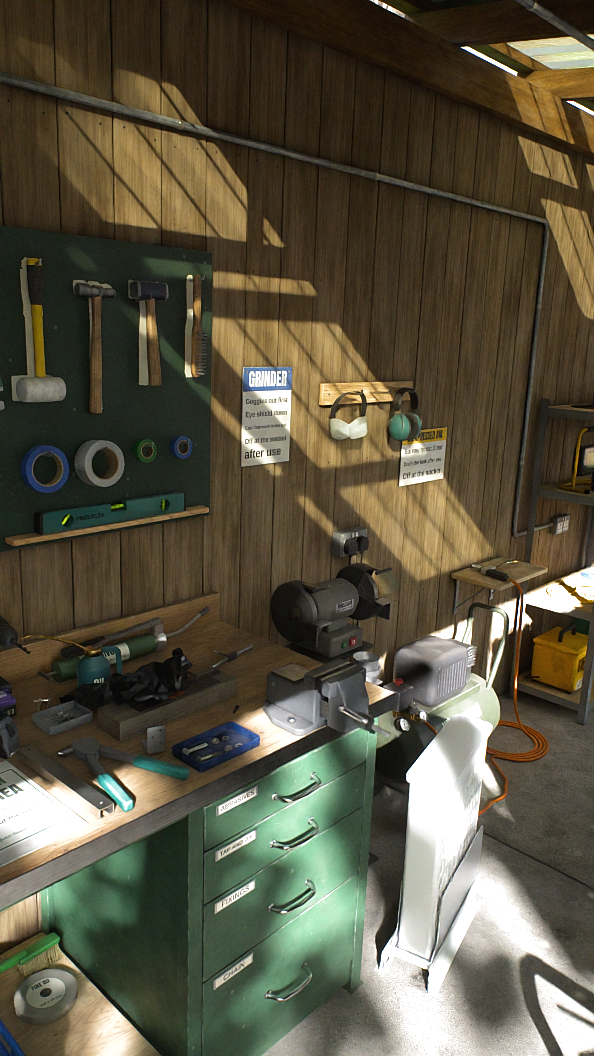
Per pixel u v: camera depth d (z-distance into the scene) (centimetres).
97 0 182.1
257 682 203.8
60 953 211.3
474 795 244.7
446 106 280.8
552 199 345.9
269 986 192.2
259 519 253.9
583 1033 210.5
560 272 364.1
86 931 204.2
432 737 289.9
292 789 183.2
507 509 372.1
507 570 353.6
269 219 232.2
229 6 207.9
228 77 212.0
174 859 169.6
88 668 189.5
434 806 214.5
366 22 238.4
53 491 189.8
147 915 181.2
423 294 292.7
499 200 316.7
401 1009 215.8
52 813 145.6
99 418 201.7
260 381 241.4
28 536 190.8
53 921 216.5
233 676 206.7
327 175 245.5
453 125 285.8
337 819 199.2
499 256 324.7
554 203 347.8
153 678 184.0
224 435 236.0
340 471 278.4
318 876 198.1
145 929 182.9
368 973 227.5
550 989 224.3
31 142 177.6
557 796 319.6
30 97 175.4
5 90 171.3
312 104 235.3
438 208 289.0
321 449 268.7
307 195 241.1
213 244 219.3
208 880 168.3
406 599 325.0
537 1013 216.2
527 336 353.7
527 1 174.1
